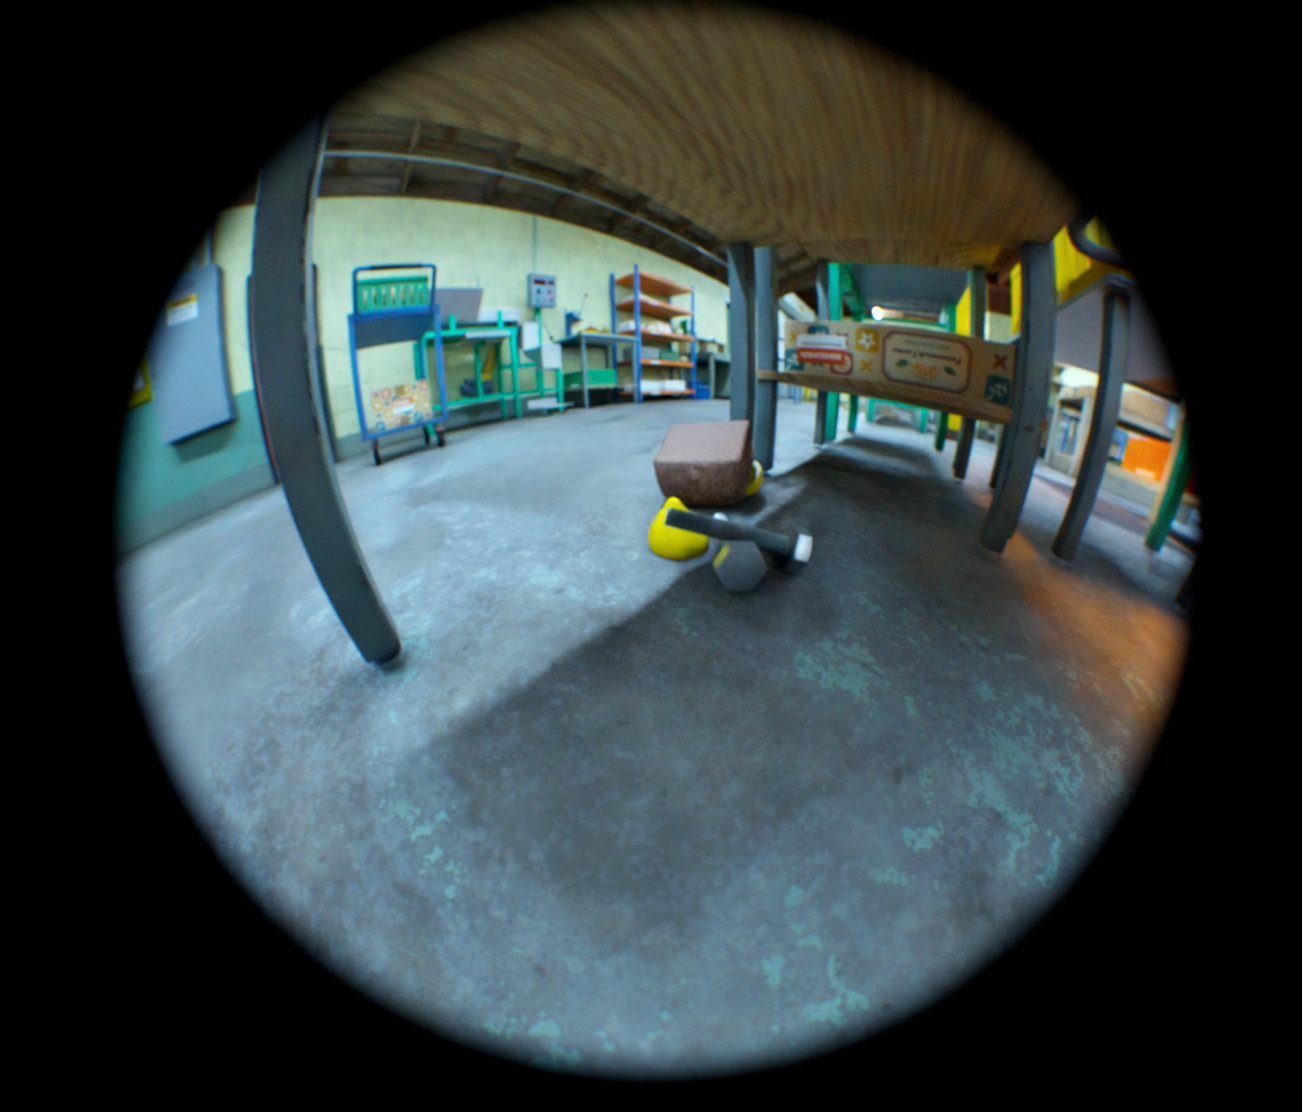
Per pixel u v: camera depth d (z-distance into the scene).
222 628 0.145
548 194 2.087
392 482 0.715
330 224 0.907
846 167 0.132
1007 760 0.080
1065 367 2.031
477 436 1.554
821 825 0.090
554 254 2.553
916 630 0.190
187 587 0.187
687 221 2.939
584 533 0.363
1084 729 0.064
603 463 0.687
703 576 0.278
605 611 0.237
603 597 0.253
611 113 0.102
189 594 0.173
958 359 0.316
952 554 0.287
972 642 0.164
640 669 0.185
